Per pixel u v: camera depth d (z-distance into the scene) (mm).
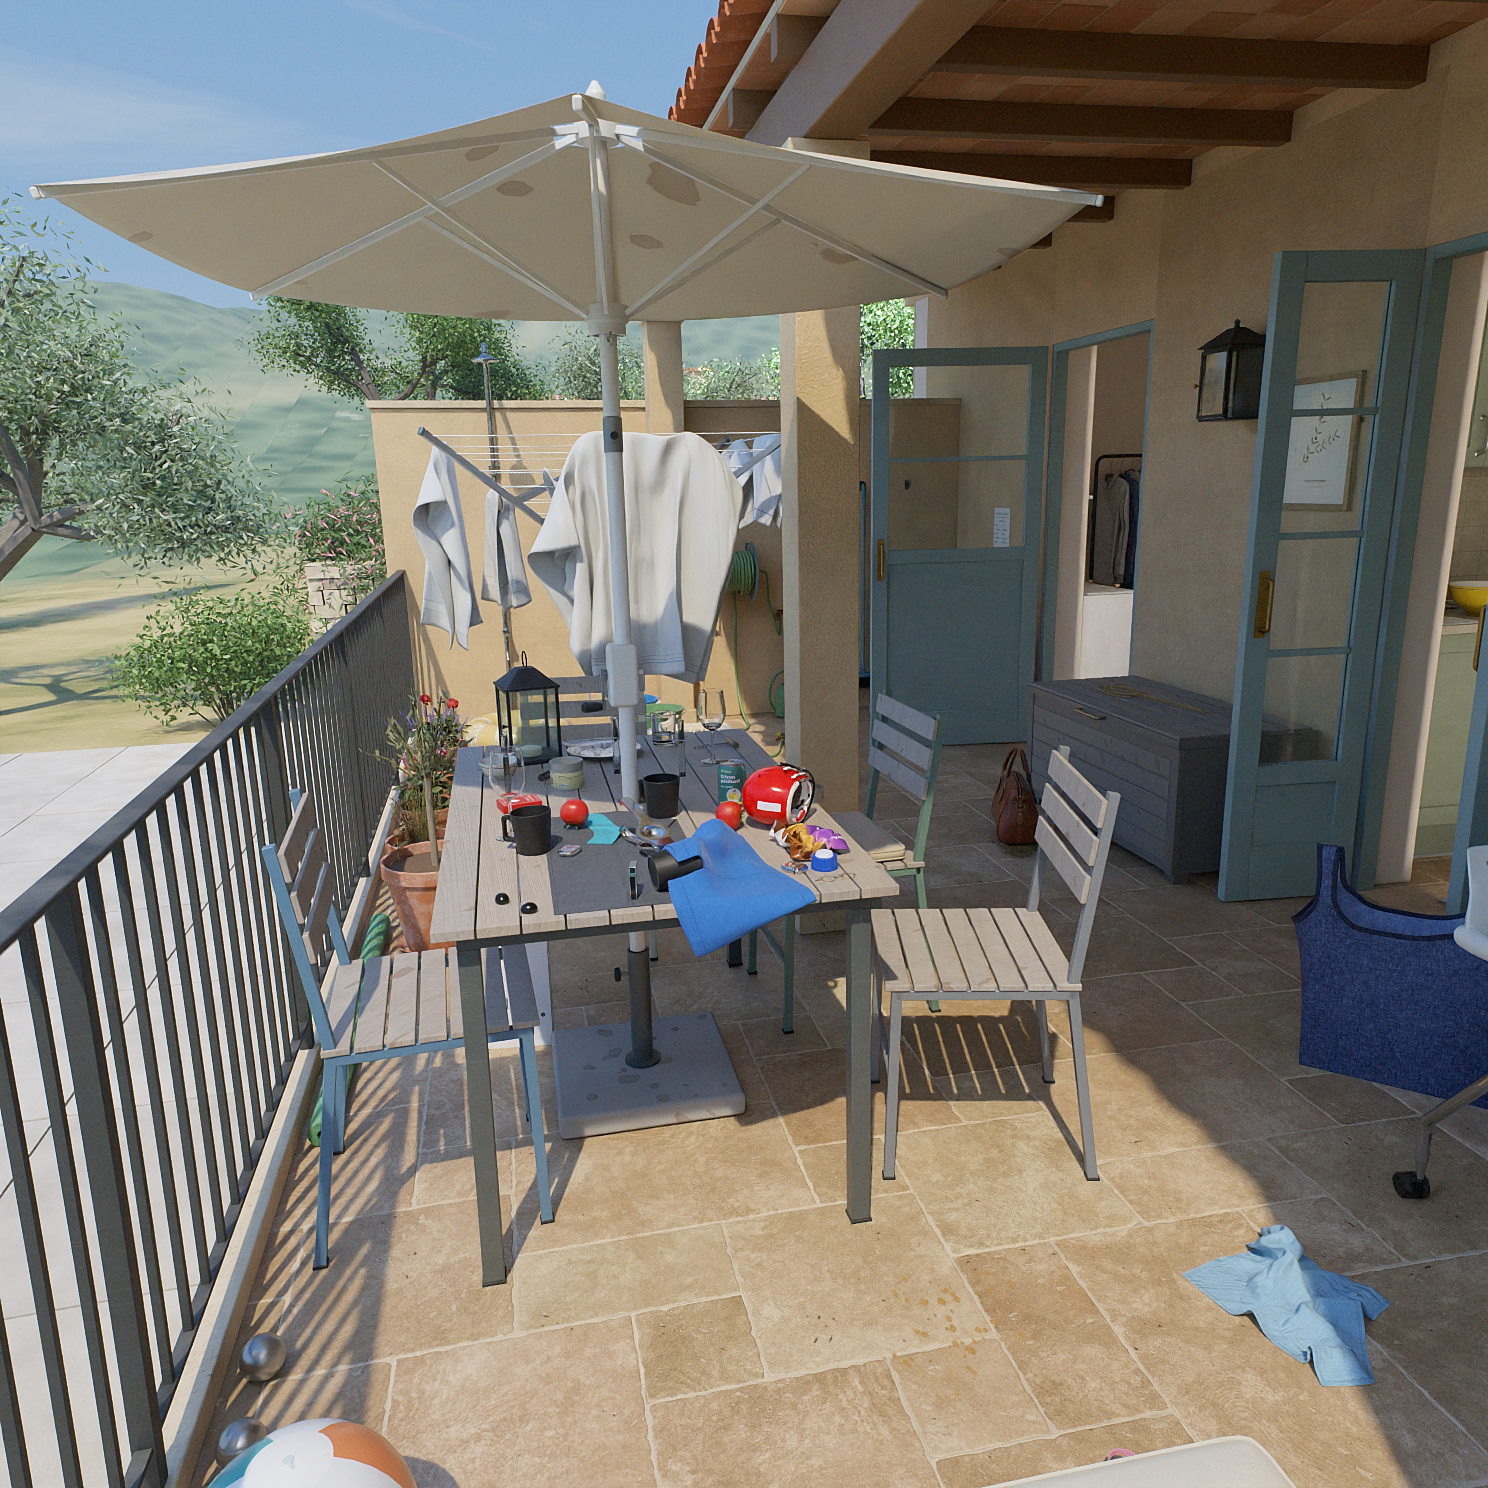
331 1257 2222
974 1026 3072
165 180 1898
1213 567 4652
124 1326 1588
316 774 3302
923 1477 1714
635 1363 1938
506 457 6514
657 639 4237
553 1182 2433
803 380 3310
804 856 2223
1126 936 3643
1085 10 3107
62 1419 1376
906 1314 2036
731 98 3651
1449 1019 2658
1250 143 4078
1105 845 2227
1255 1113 2644
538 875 2166
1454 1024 2654
